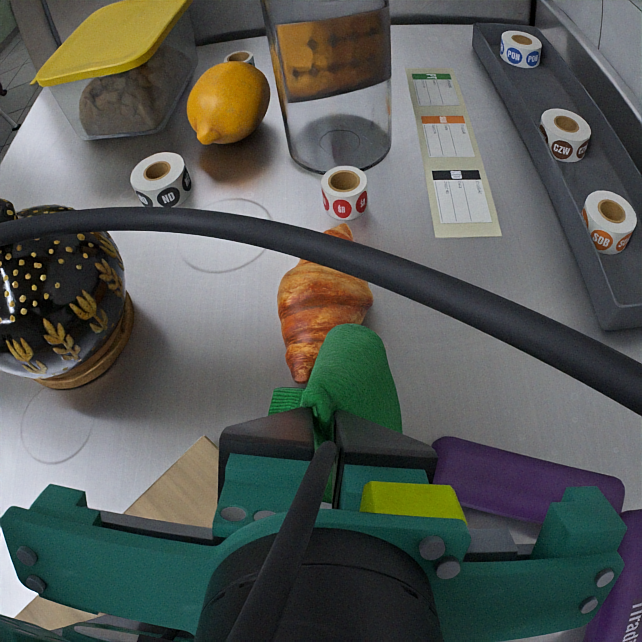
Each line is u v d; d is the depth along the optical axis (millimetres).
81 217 93
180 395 357
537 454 308
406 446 150
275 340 372
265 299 391
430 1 580
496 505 267
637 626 198
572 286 370
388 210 425
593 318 354
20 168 525
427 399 337
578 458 303
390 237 410
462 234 404
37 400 366
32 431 352
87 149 521
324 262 78
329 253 76
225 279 405
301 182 453
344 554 98
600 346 50
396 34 581
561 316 358
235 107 440
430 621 91
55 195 487
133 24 473
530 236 398
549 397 327
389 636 79
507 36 514
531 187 425
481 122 476
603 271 333
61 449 343
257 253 415
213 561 110
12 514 110
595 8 437
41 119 576
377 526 106
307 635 76
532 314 56
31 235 92
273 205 441
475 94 502
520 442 314
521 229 402
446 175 439
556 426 316
